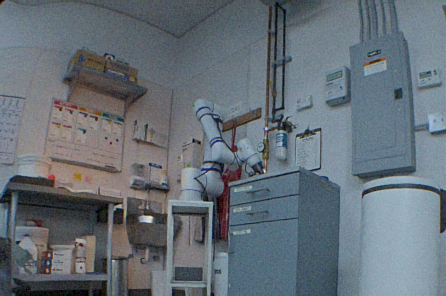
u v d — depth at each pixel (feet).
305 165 7.644
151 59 10.543
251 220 6.706
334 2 6.819
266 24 8.317
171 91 11.385
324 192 6.592
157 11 9.460
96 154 9.535
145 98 10.619
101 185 9.825
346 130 6.925
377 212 4.274
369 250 4.419
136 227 10.134
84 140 9.173
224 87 9.521
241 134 9.071
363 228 4.572
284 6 7.853
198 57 10.417
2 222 7.666
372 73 6.000
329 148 7.232
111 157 9.929
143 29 10.045
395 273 4.148
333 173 7.198
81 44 8.448
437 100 5.580
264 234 6.485
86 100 9.038
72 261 8.490
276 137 7.758
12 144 7.514
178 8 9.433
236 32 9.140
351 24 6.600
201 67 10.294
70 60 8.036
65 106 8.525
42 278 7.135
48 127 8.241
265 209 6.448
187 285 7.475
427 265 4.111
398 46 5.574
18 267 6.745
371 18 6.251
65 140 8.719
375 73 5.959
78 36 8.273
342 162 7.036
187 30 10.798
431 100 5.657
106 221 9.798
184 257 10.985
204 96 10.175
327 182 6.639
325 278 6.806
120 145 10.117
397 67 5.650
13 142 7.525
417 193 4.023
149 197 11.191
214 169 8.117
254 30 8.632
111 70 8.622
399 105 5.713
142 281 11.237
